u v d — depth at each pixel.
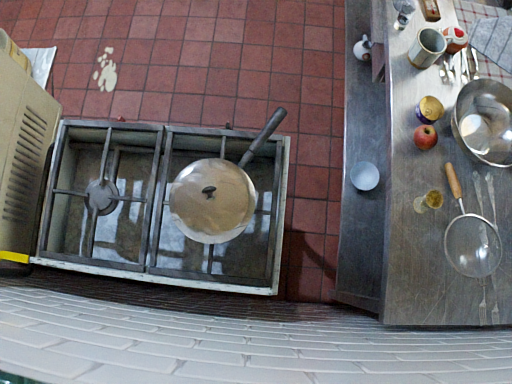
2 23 2.084
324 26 2.027
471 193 0.914
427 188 0.918
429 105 0.928
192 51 2.000
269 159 1.046
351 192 1.630
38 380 0.276
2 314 0.521
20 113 1.040
